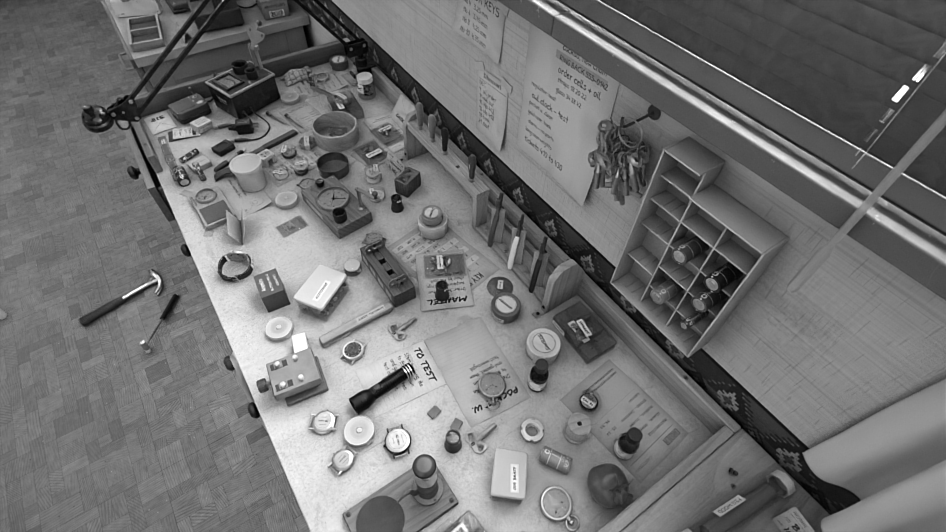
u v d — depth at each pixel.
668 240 0.751
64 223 2.336
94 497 1.614
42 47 3.273
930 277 0.441
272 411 0.865
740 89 0.544
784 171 0.510
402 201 1.193
